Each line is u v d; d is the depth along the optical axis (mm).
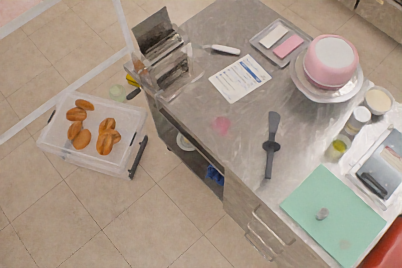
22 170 2248
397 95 2409
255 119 1337
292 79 1306
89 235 2050
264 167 1251
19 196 2168
